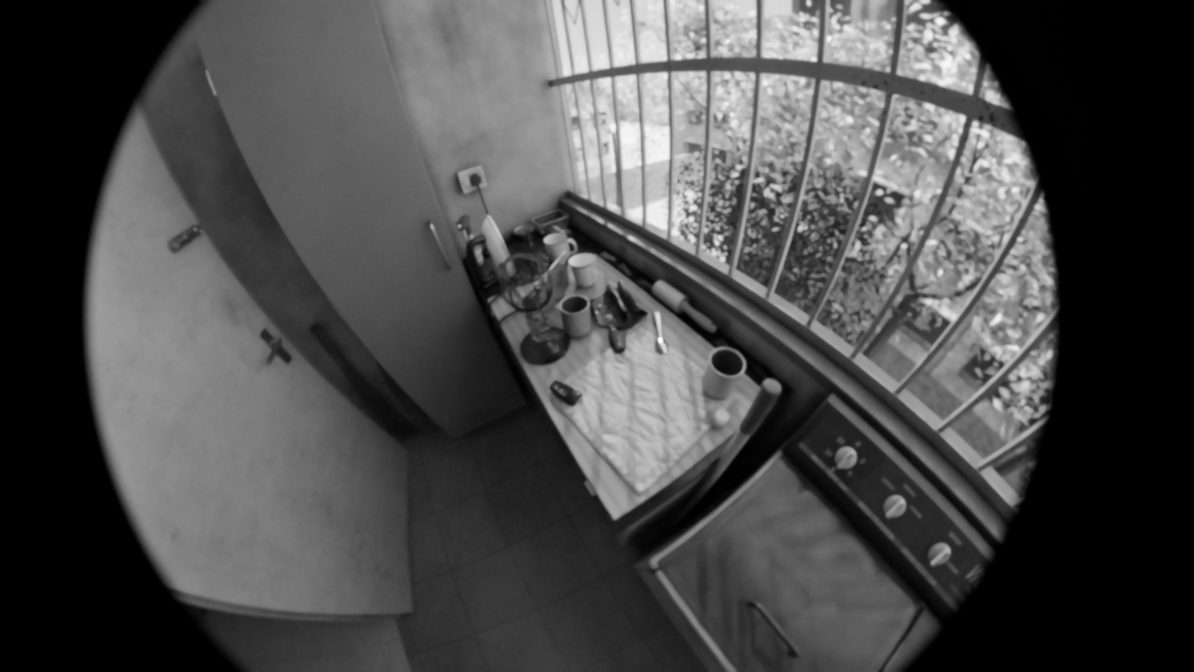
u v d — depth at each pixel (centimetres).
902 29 14.1
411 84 74.1
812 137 34.8
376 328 88.7
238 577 30.2
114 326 20.4
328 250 67.8
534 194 120.6
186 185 46.9
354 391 127.8
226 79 30.0
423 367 107.3
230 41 25.5
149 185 28.4
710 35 39.1
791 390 55.2
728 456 43.2
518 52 82.9
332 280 72.7
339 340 110.5
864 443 36.0
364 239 72.1
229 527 35.3
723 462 45.3
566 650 71.7
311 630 67.1
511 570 97.7
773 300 62.4
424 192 74.1
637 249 90.0
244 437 51.5
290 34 33.3
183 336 39.5
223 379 50.1
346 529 75.5
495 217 118.3
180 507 25.3
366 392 123.3
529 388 67.5
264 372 66.6
